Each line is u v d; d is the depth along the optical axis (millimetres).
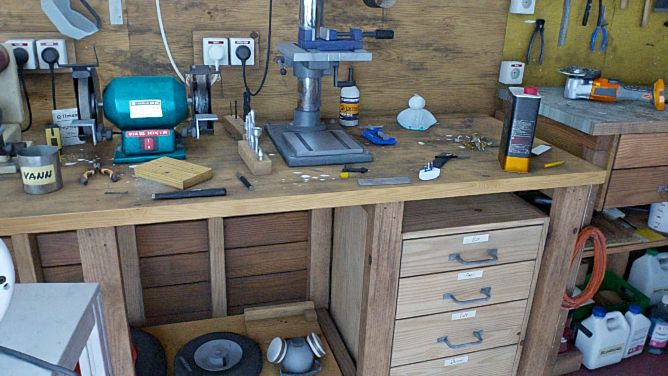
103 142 1448
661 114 1649
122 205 1078
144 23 1513
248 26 1600
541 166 1411
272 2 1595
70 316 789
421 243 1383
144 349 1580
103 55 1512
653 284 2331
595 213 1997
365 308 1383
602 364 1995
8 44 1249
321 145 1385
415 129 1689
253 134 1273
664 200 1716
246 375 1538
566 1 1880
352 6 1669
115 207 1068
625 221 1969
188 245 1924
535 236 1491
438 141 1581
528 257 1513
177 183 1165
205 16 1554
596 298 2355
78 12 1452
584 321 1991
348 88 1658
